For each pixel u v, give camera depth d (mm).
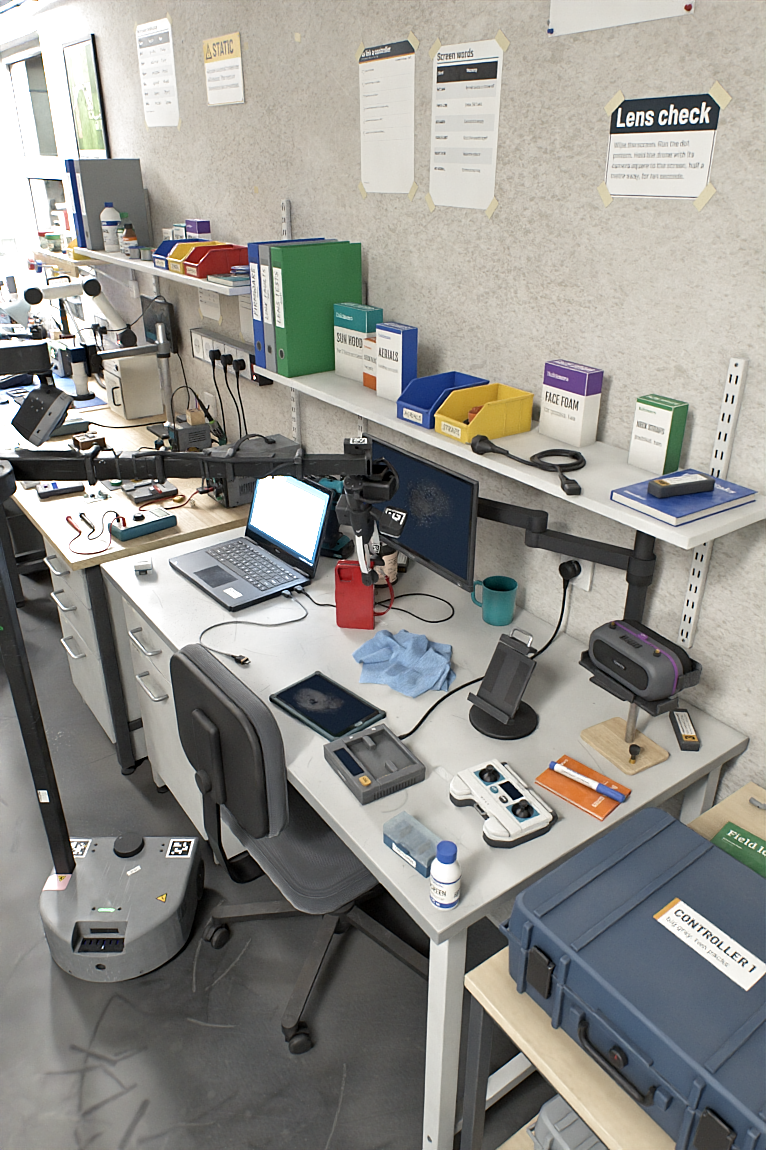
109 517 2429
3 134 4489
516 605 1946
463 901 1179
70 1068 1734
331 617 1901
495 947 1992
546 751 1473
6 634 1687
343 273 2018
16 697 1758
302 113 2138
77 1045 1779
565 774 1395
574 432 1547
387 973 1930
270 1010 1849
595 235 1495
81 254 3276
